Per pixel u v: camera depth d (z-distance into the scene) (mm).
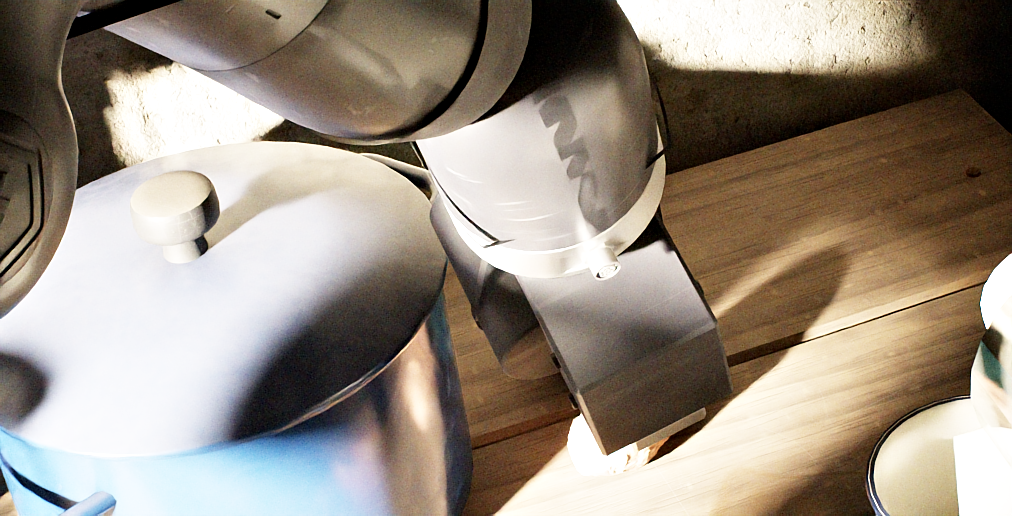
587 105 577
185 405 710
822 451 829
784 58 1031
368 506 754
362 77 500
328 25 480
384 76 503
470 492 837
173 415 708
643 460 822
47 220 417
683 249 961
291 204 797
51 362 737
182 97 928
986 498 597
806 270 934
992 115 1099
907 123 1028
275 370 719
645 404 679
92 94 911
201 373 719
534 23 571
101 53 902
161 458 699
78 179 933
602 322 660
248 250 770
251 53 479
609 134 591
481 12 518
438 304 777
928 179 983
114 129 925
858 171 997
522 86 568
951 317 891
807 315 906
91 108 915
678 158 1043
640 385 665
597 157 595
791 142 1027
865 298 911
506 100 569
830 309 907
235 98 938
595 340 657
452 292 956
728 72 1024
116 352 731
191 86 927
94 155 929
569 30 572
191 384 716
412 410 758
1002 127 1013
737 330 904
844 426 840
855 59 1047
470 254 698
